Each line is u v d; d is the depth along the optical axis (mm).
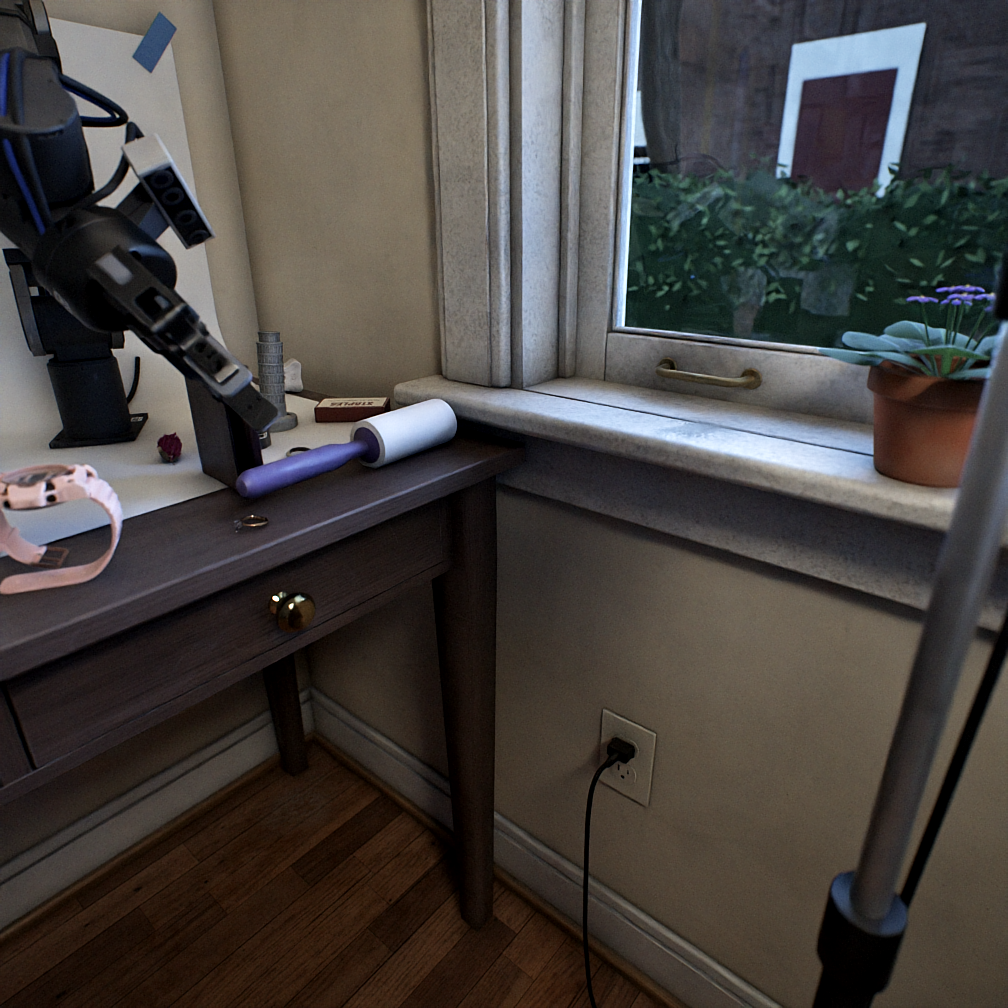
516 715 912
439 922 959
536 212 683
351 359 912
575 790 880
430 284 776
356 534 598
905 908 320
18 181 401
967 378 451
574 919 941
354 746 1220
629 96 662
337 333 915
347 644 1154
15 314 780
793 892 700
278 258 952
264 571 489
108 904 988
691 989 825
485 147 644
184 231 494
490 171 652
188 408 836
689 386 699
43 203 413
